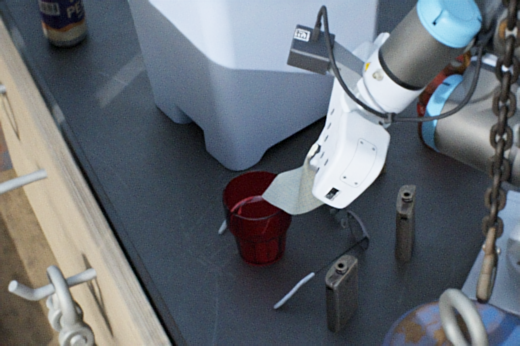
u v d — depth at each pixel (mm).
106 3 1888
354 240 1500
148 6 1536
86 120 1694
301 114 1608
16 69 1236
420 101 1575
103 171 1618
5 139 1602
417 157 1597
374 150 1244
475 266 1436
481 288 1107
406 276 1453
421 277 1450
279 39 1493
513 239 1408
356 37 1588
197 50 1479
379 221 1520
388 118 1248
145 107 1705
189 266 1488
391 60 1213
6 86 1299
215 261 1491
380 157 1243
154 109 1701
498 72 959
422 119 1255
